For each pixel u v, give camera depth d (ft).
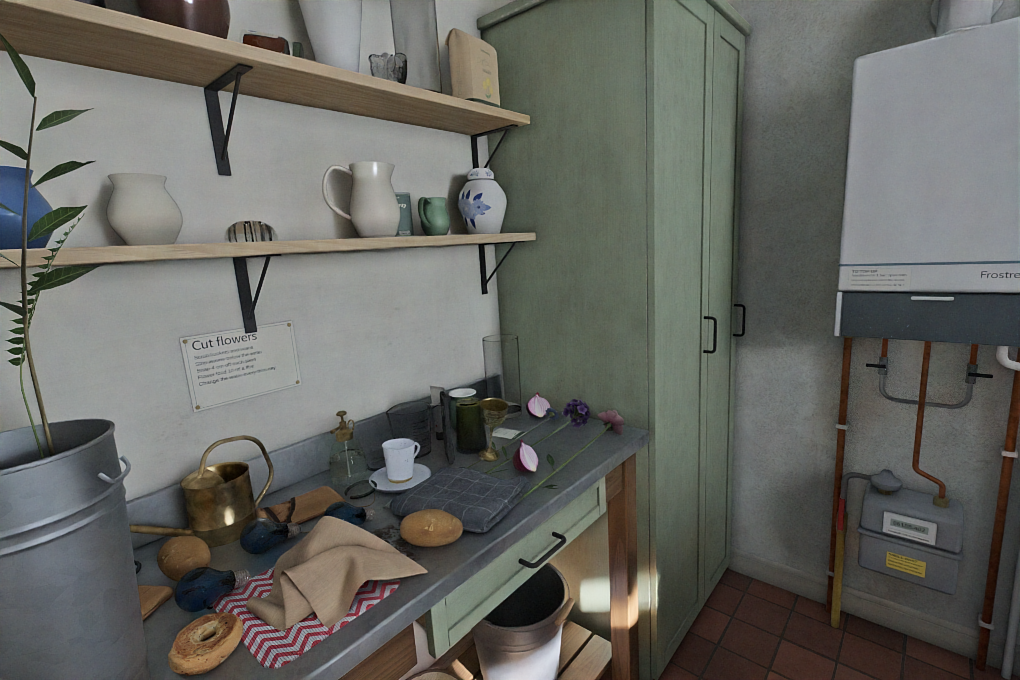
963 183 3.866
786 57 5.286
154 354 3.065
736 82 5.393
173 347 3.138
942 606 5.292
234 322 3.398
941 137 3.899
